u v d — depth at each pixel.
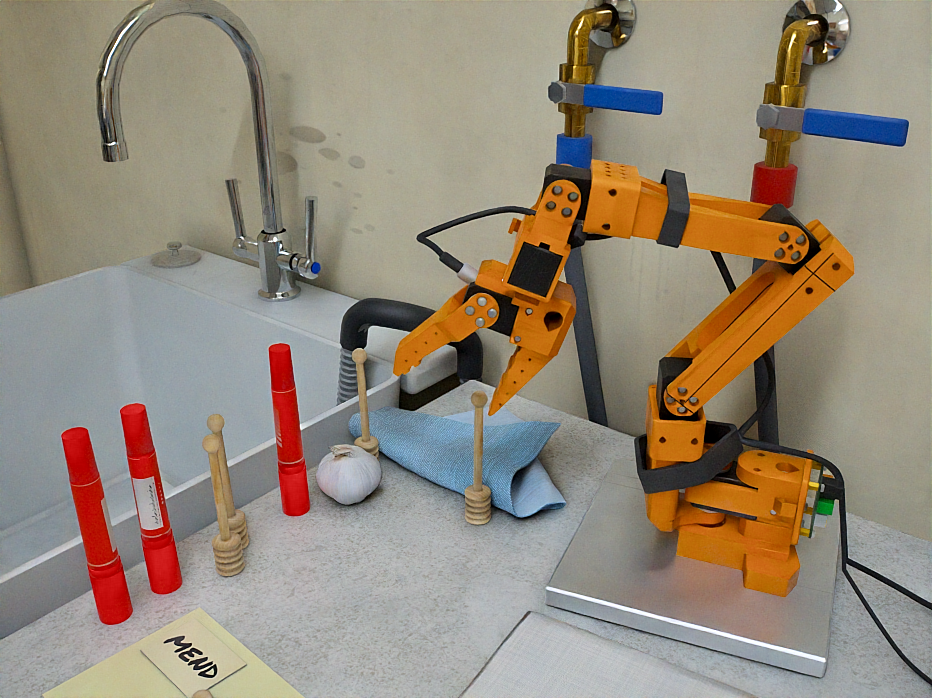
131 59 1.242
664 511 0.595
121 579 0.571
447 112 0.908
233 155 1.161
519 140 0.862
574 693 0.515
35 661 0.545
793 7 0.656
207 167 1.208
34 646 0.557
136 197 1.353
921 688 0.519
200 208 1.251
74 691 0.521
